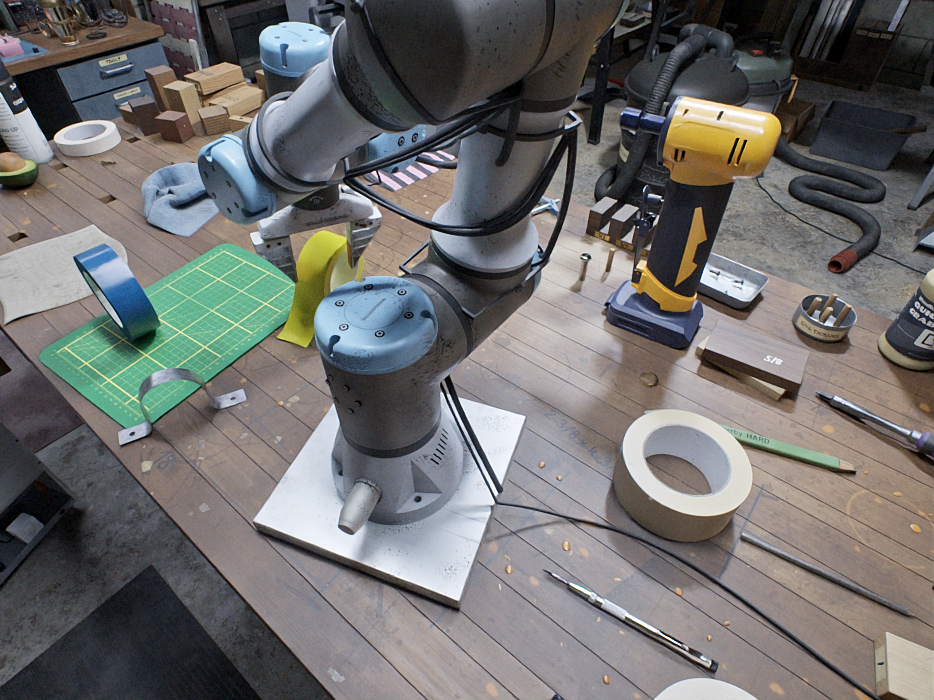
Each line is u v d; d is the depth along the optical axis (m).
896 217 2.485
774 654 0.429
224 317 0.720
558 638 0.440
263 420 0.601
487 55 0.234
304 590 0.469
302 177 0.376
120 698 1.166
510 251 0.420
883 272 2.195
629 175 2.319
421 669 0.425
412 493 0.489
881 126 2.900
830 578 0.467
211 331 0.701
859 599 0.458
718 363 0.635
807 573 0.474
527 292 0.492
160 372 0.562
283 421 0.600
